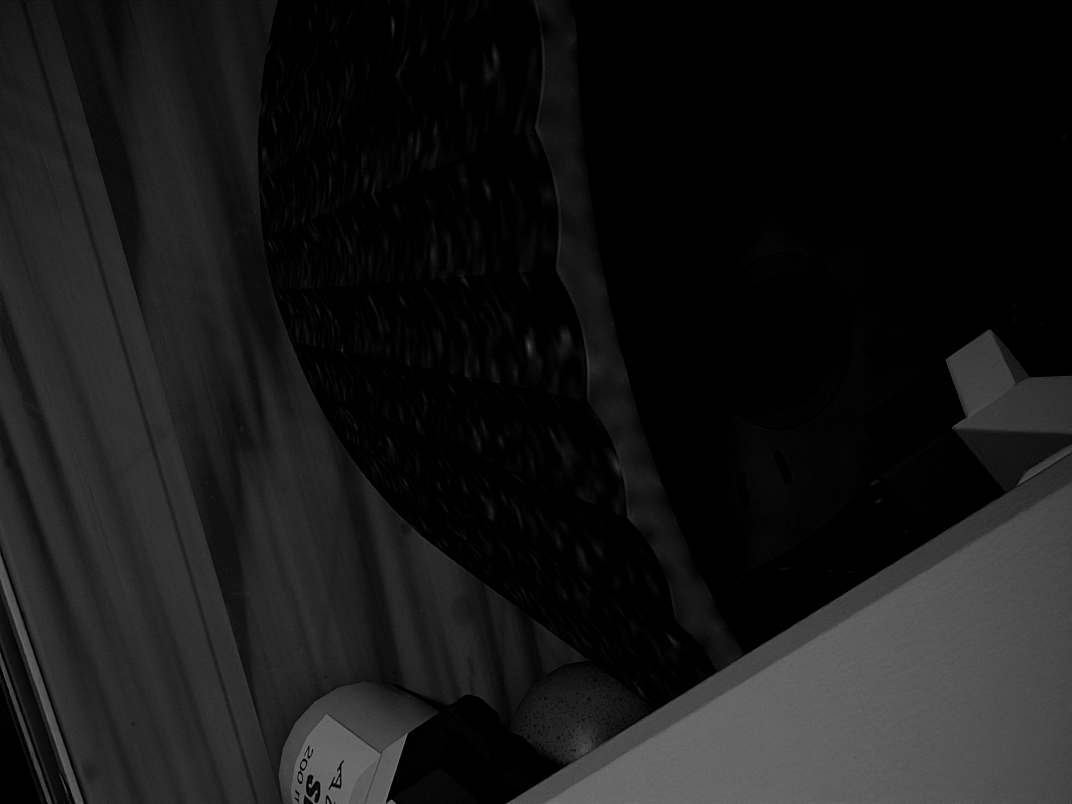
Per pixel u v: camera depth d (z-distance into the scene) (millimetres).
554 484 184
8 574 397
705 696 100
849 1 388
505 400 191
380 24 210
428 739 163
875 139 400
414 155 198
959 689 78
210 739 429
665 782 95
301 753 417
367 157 227
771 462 408
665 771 96
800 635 96
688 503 399
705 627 170
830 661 90
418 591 448
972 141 415
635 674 221
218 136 394
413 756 163
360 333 264
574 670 439
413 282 211
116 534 404
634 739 103
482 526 254
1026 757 70
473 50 166
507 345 182
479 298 185
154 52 383
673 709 103
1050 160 399
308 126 270
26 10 368
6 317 380
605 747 107
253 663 430
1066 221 397
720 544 406
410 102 196
